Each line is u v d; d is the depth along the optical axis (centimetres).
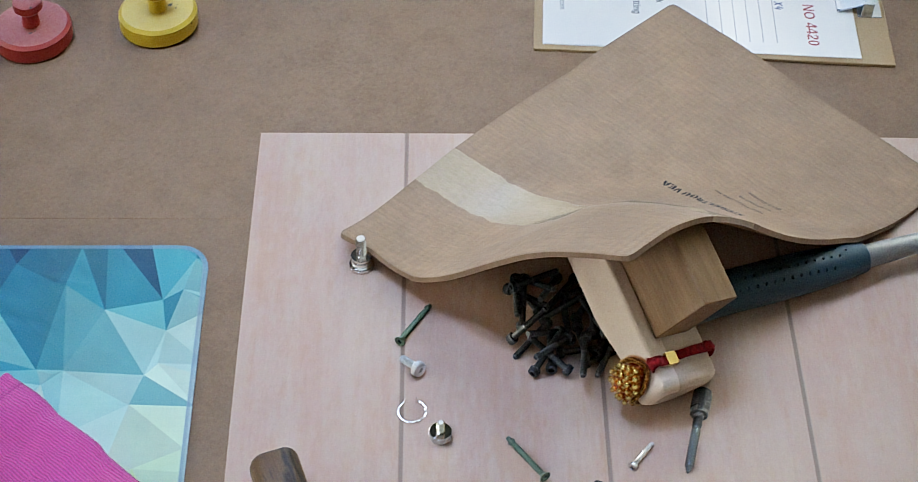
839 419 118.5
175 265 127.9
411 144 137.5
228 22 148.3
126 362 121.3
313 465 115.4
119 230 130.6
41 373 120.5
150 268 127.7
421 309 125.3
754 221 126.4
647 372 114.9
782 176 134.8
